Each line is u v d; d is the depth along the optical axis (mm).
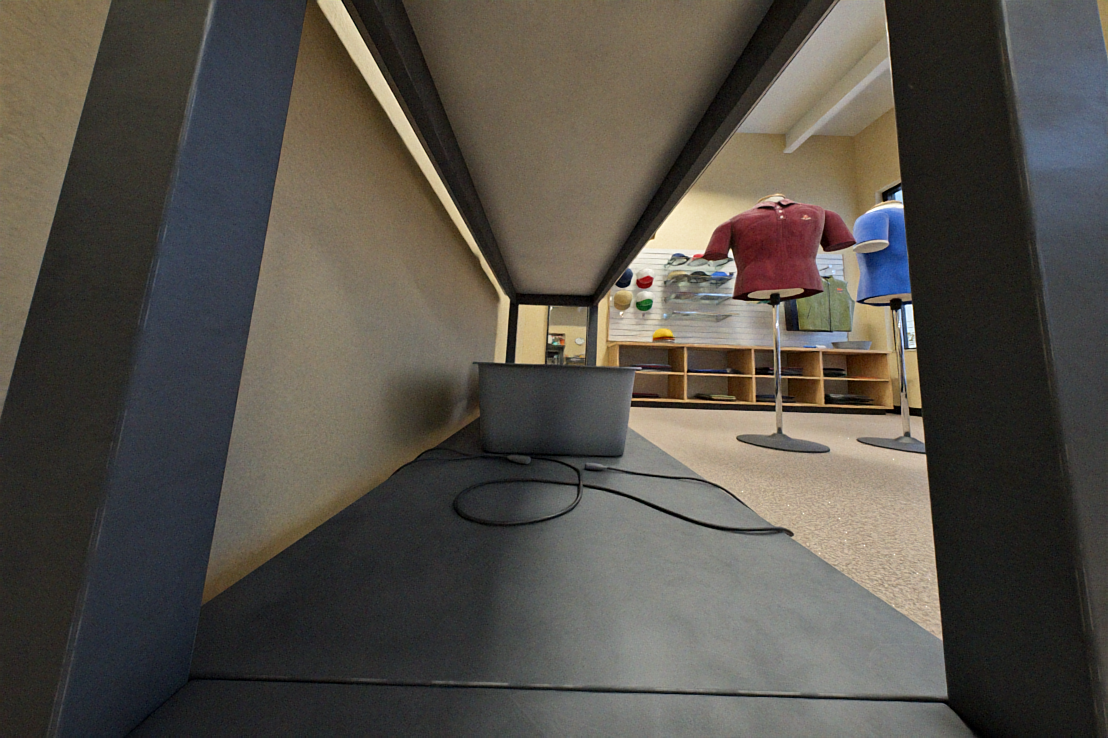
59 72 160
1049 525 118
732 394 3077
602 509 333
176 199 128
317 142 334
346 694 139
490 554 246
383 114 455
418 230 594
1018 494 126
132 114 130
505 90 426
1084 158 130
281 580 209
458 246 850
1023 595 123
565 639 170
